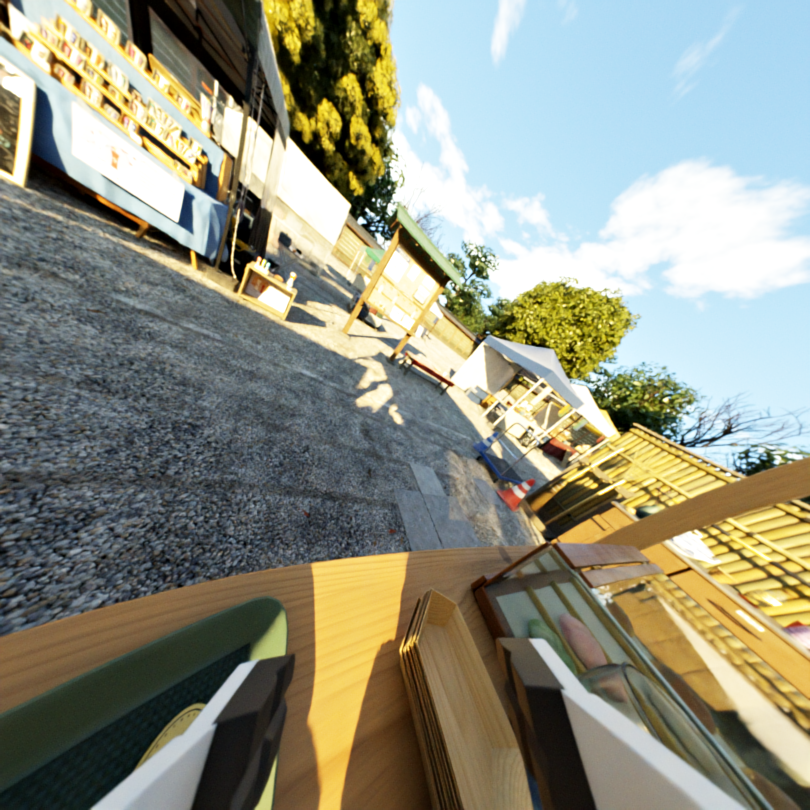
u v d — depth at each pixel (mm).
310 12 12745
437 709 221
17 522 783
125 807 51
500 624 327
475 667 253
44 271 1511
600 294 17699
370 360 4029
